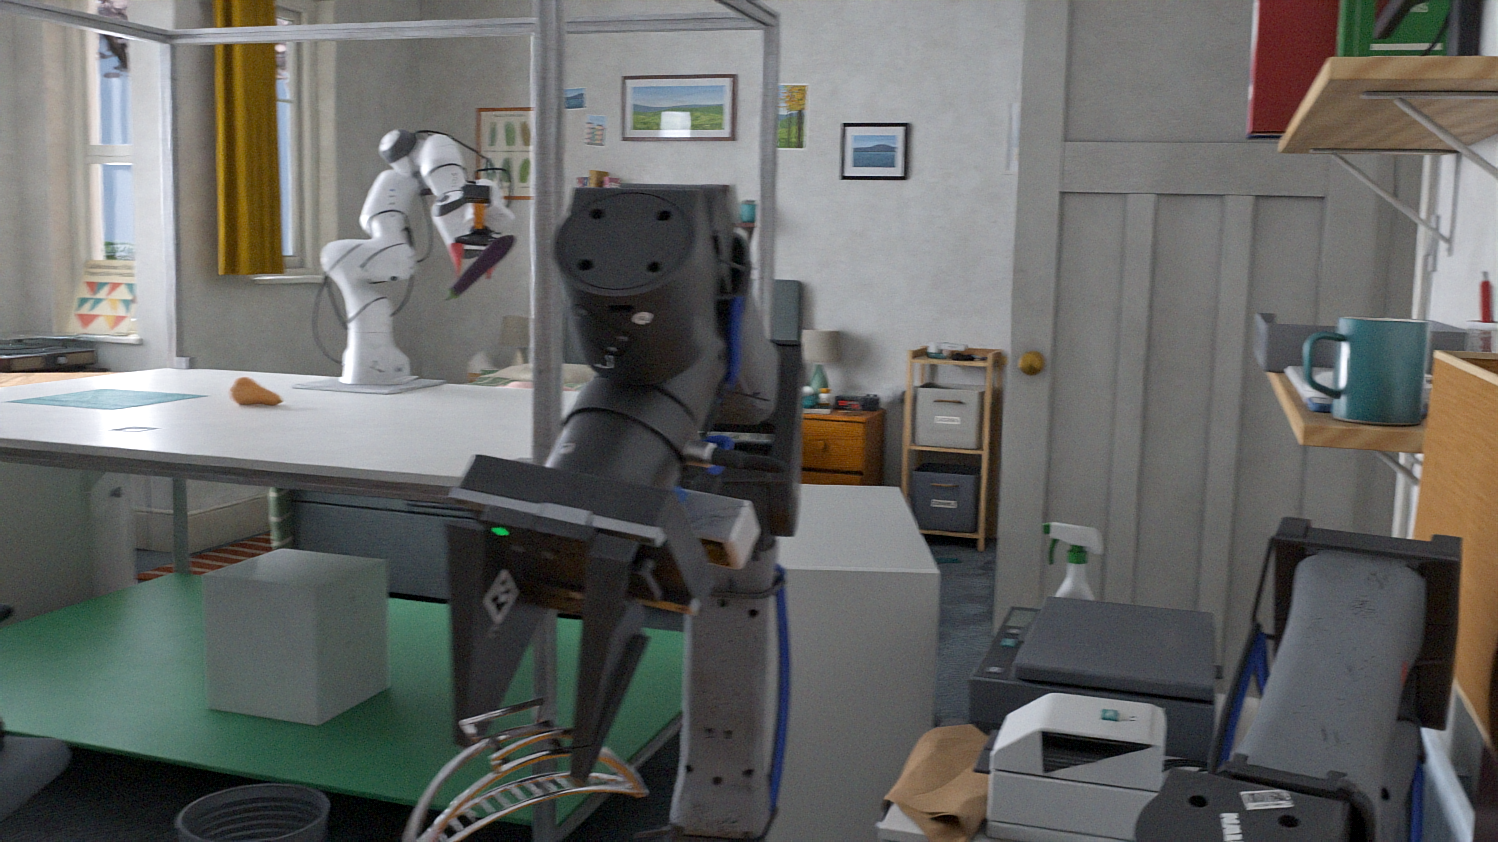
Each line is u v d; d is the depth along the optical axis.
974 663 4.157
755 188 6.158
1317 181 2.822
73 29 5.316
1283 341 1.757
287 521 4.729
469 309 6.700
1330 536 0.677
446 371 6.783
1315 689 0.580
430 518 4.547
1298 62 1.877
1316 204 2.838
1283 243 2.866
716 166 6.205
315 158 6.059
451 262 6.702
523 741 0.541
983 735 1.731
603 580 0.538
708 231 0.589
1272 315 2.076
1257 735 0.557
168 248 3.982
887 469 6.113
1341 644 0.604
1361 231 2.809
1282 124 1.892
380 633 3.067
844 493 2.784
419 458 2.515
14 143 5.328
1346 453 2.869
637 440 0.583
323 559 3.060
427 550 4.565
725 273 0.634
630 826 2.935
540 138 2.218
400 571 4.610
